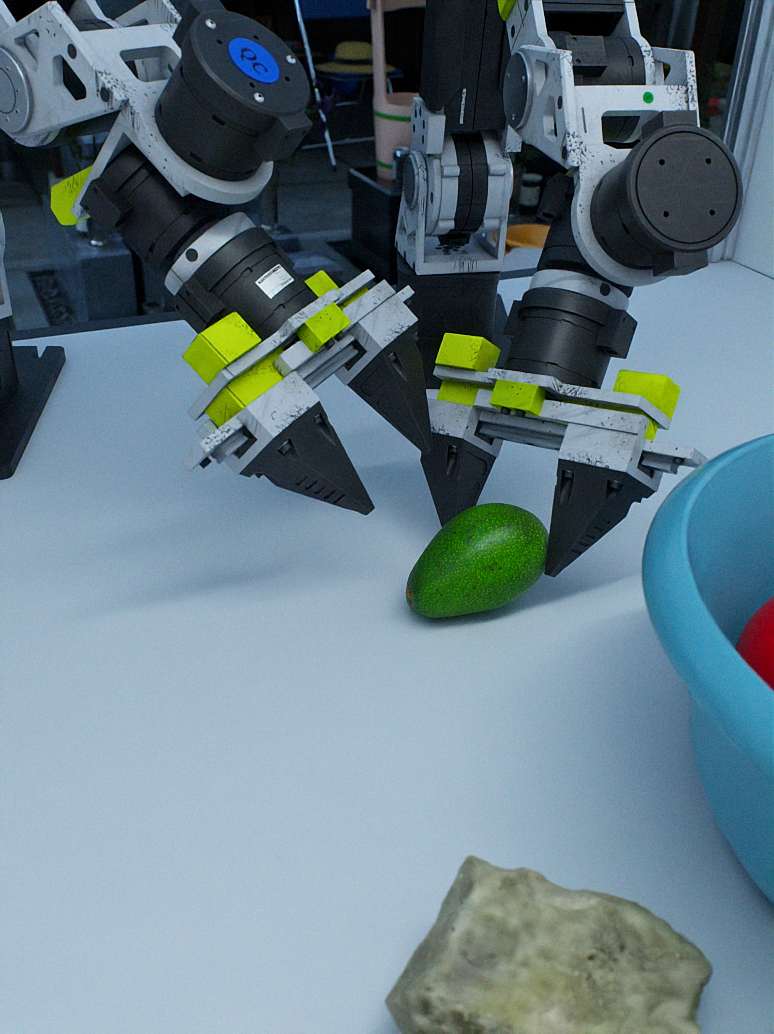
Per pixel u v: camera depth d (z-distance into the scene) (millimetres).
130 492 672
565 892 367
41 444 724
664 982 339
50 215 2855
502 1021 321
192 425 757
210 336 484
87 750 472
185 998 369
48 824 434
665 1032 320
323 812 445
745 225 1119
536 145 559
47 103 502
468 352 591
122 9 2514
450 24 720
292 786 457
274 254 530
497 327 920
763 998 376
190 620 558
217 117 461
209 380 493
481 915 352
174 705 500
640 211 477
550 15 607
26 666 521
